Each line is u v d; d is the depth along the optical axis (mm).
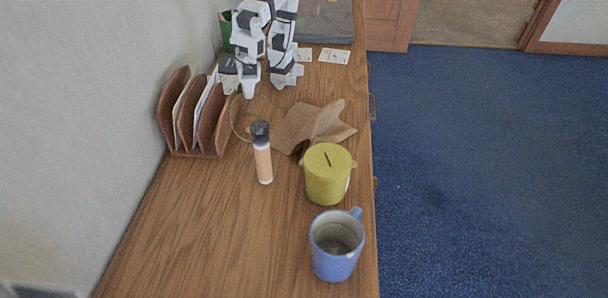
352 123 776
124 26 550
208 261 545
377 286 520
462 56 2506
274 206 619
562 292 1322
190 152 699
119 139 560
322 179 561
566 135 1932
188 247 562
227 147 721
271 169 637
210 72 913
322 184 569
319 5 1125
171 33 711
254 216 604
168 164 687
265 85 874
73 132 457
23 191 387
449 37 2701
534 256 1424
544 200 1622
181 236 576
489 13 3001
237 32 643
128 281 522
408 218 1547
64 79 434
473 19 2919
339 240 559
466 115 2046
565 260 1413
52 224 433
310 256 510
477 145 1872
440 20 2902
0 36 346
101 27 496
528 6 3106
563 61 2469
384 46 2488
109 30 514
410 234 1491
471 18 2932
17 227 383
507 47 2593
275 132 736
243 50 657
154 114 667
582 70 2390
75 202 470
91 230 508
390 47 2488
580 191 1660
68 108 445
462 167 1761
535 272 1377
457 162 1785
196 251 557
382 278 1354
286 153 708
